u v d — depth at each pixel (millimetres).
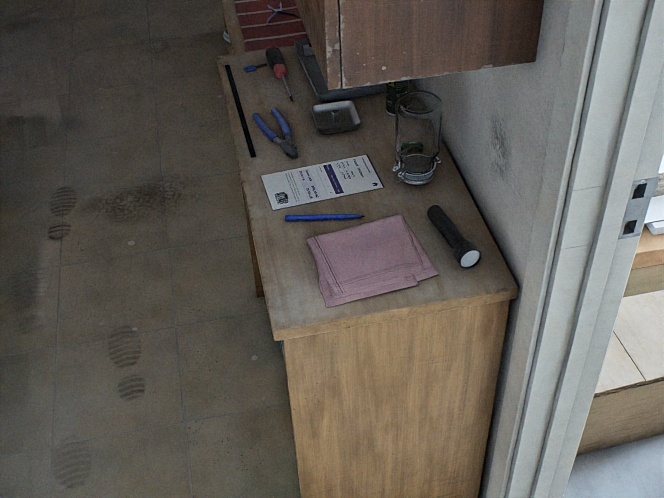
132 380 2229
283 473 2004
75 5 3841
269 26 2678
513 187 1310
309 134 1672
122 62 3442
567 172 1085
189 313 2398
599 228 1138
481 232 1441
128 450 2068
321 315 1316
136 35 3604
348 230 1442
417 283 1354
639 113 1010
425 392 1490
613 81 984
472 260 1371
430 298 1333
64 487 1998
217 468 2021
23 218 2738
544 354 1323
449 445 1623
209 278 2499
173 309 2413
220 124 3083
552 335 1293
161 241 2627
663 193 1461
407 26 1063
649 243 1404
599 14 932
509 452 1527
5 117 3182
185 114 3141
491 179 1408
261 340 2313
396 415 1520
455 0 1052
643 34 941
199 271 2522
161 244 2617
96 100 3239
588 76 987
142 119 3129
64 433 2112
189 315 2393
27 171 2924
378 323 1339
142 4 3816
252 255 2317
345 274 1368
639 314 1992
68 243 2638
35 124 3137
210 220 2691
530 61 1136
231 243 2607
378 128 1677
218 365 2255
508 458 1540
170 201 2769
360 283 1352
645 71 968
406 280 1356
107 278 2516
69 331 2366
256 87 1807
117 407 2166
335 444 1544
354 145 1639
